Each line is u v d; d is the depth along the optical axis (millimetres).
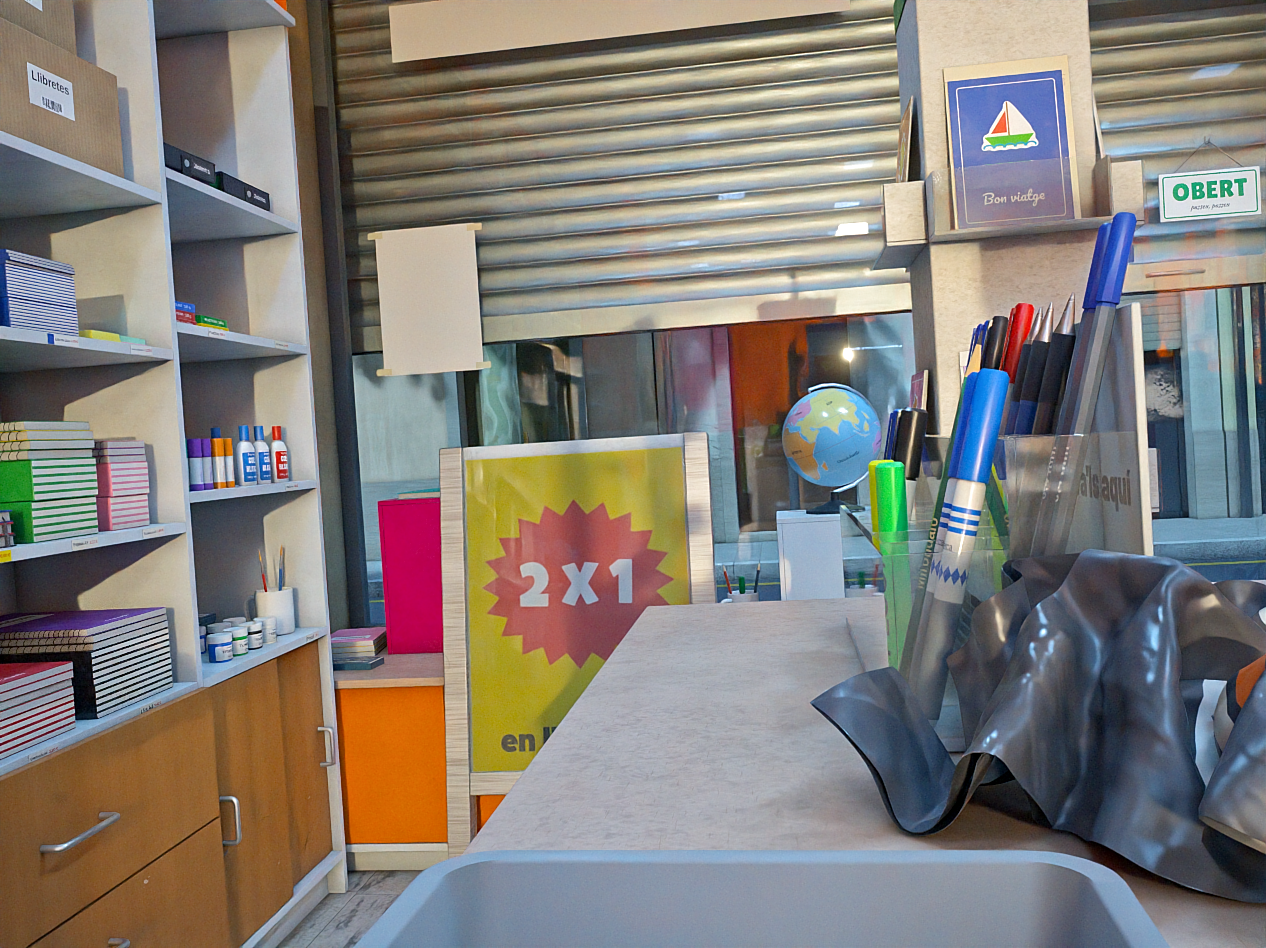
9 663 1679
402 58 3132
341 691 2553
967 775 343
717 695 560
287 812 2221
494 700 2431
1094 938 209
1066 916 222
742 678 595
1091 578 380
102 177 1723
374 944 209
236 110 2446
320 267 3133
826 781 412
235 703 2040
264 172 2442
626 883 242
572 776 439
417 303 3151
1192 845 298
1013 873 228
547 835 374
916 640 474
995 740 328
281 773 2205
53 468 1601
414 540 2801
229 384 2470
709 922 237
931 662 448
